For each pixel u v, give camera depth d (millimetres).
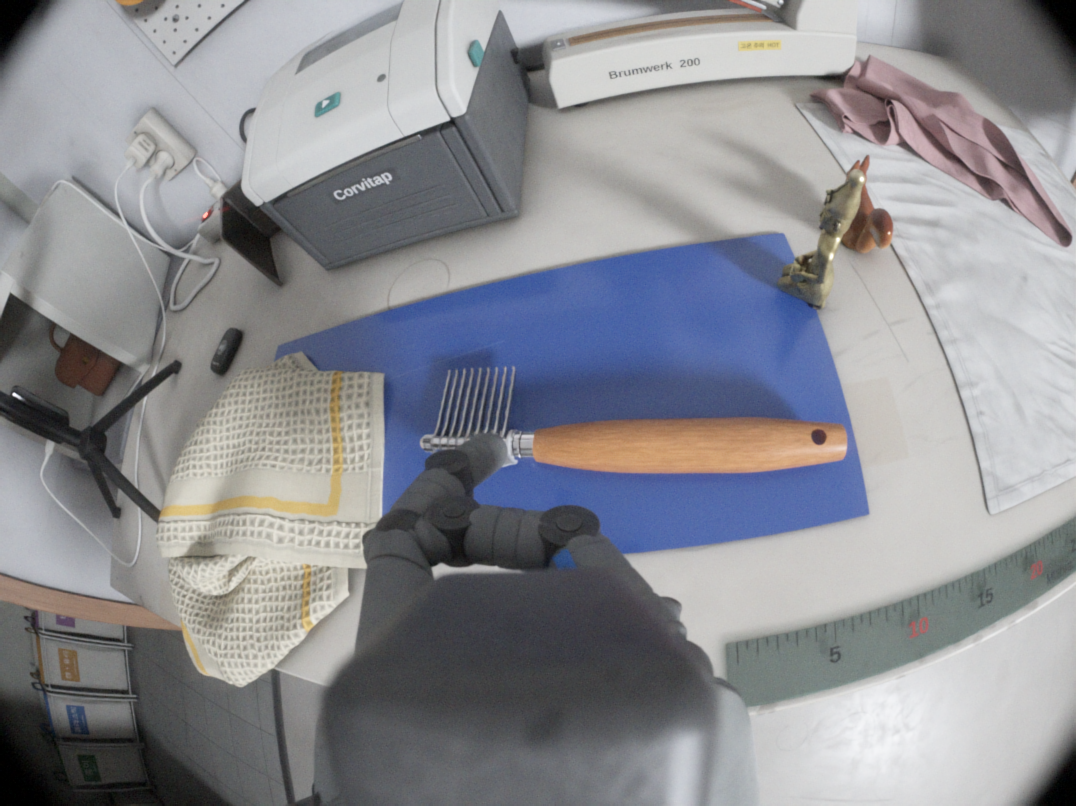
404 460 255
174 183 474
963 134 199
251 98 390
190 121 385
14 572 307
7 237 322
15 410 183
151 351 467
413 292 311
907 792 419
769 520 183
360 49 216
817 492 180
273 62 351
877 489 172
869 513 167
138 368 443
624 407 227
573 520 117
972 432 157
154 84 303
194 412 362
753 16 262
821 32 236
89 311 356
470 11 226
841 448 163
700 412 214
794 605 167
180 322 457
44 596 363
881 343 195
